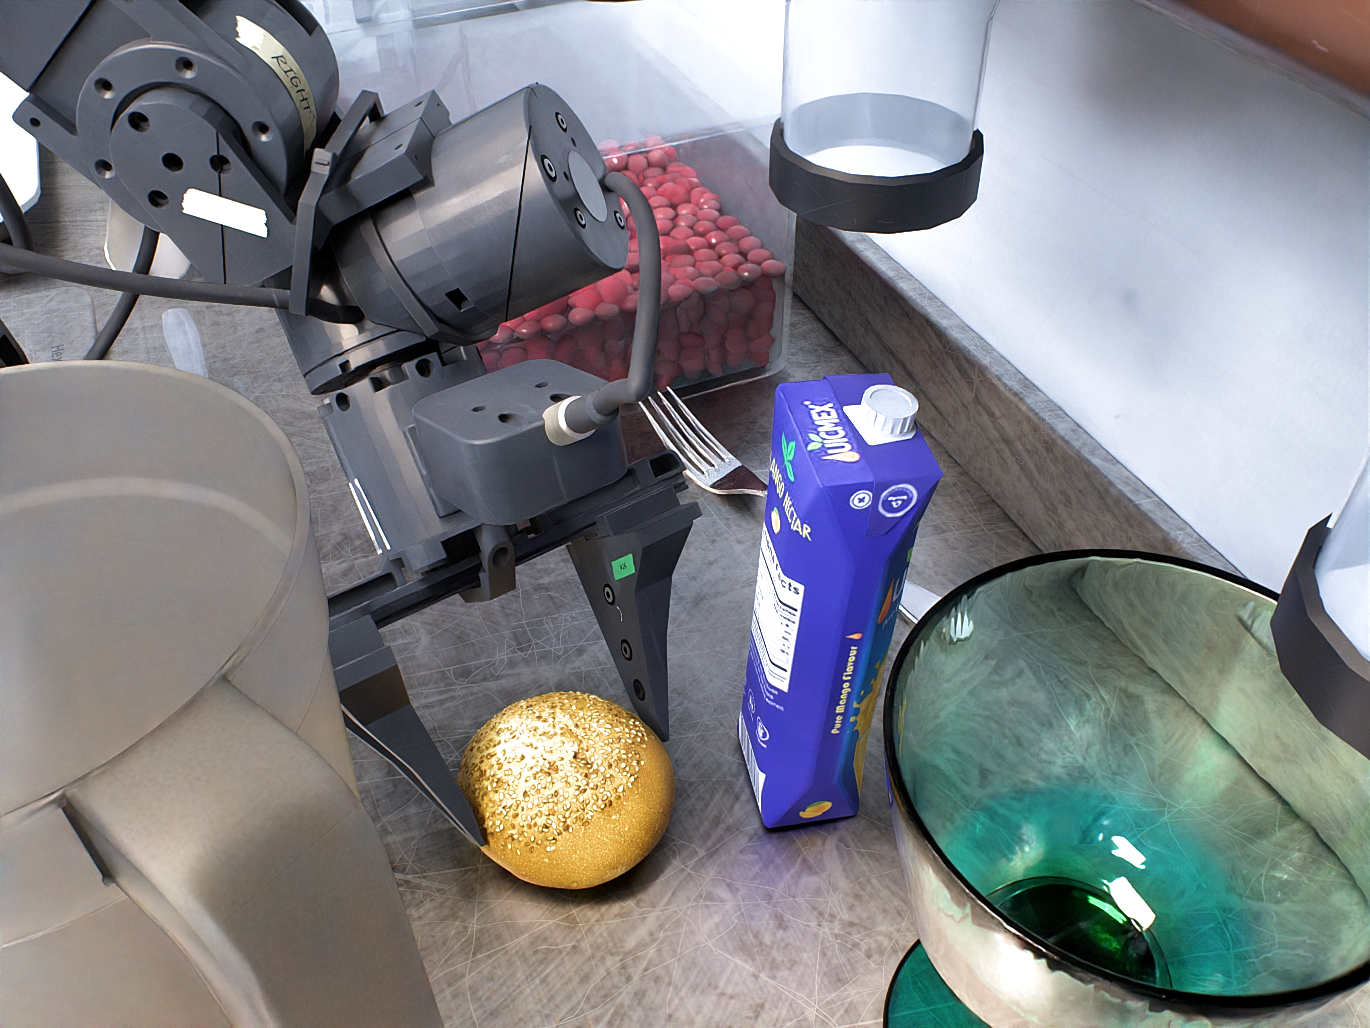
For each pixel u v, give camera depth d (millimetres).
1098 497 471
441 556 372
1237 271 392
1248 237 383
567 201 350
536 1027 369
